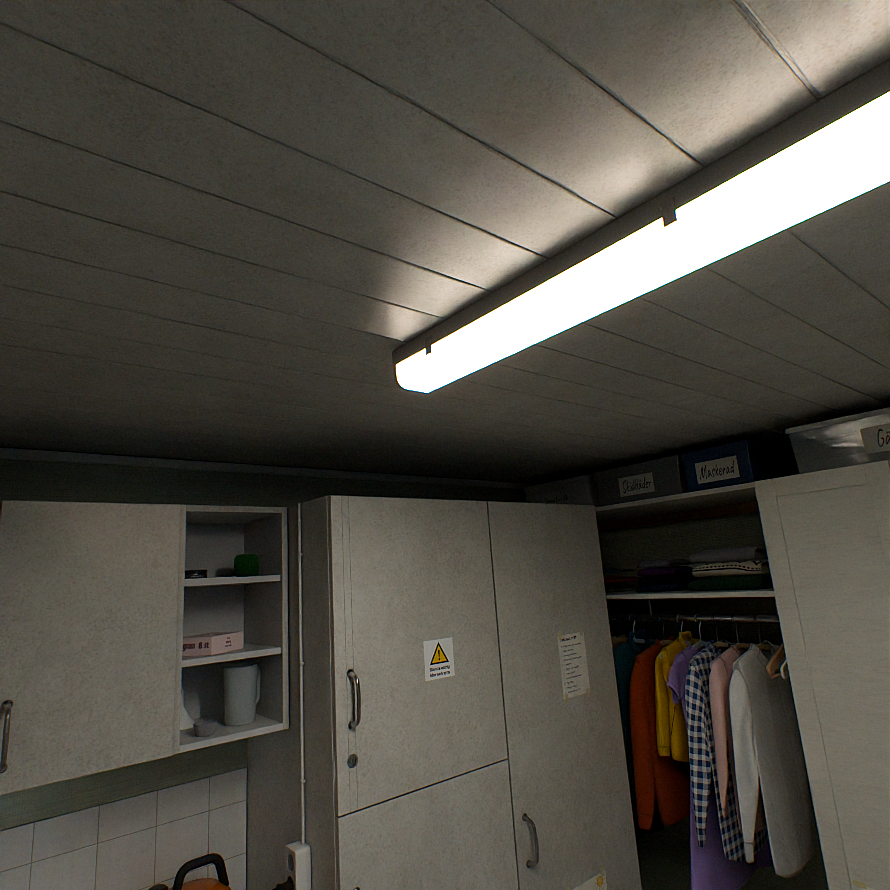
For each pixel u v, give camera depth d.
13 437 1.592
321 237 0.773
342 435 1.810
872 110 0.557
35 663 1.348
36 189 0.648
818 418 2.020
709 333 1.192
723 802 1.962
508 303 0.922
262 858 1.762
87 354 1.089
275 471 2.175
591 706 2.119
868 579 1.703
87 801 1.634
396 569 1.721
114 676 1.439
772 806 1.908
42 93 0.526
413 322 1.048
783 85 0.574
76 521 1.457
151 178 0.642
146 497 1.893
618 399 1.623
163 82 0.524
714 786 2.011
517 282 0.908
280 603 1.771
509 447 2.149
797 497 1.868
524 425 1.840
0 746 1.280
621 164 0.672
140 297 0.896
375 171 0.656
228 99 0.547
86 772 1.364
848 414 2.006
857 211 0.797
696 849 2.033
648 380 1.472
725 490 2.068
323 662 1.581
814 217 0.804
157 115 0.559
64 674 1.377
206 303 0.928
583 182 0.699
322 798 1.523
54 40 0.478
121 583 1.490
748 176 0.644
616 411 1.749
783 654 2.012
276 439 1.805
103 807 1.646
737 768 1.911
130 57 0.497
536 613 2.043
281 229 0.750
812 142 0.596
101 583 1.463
